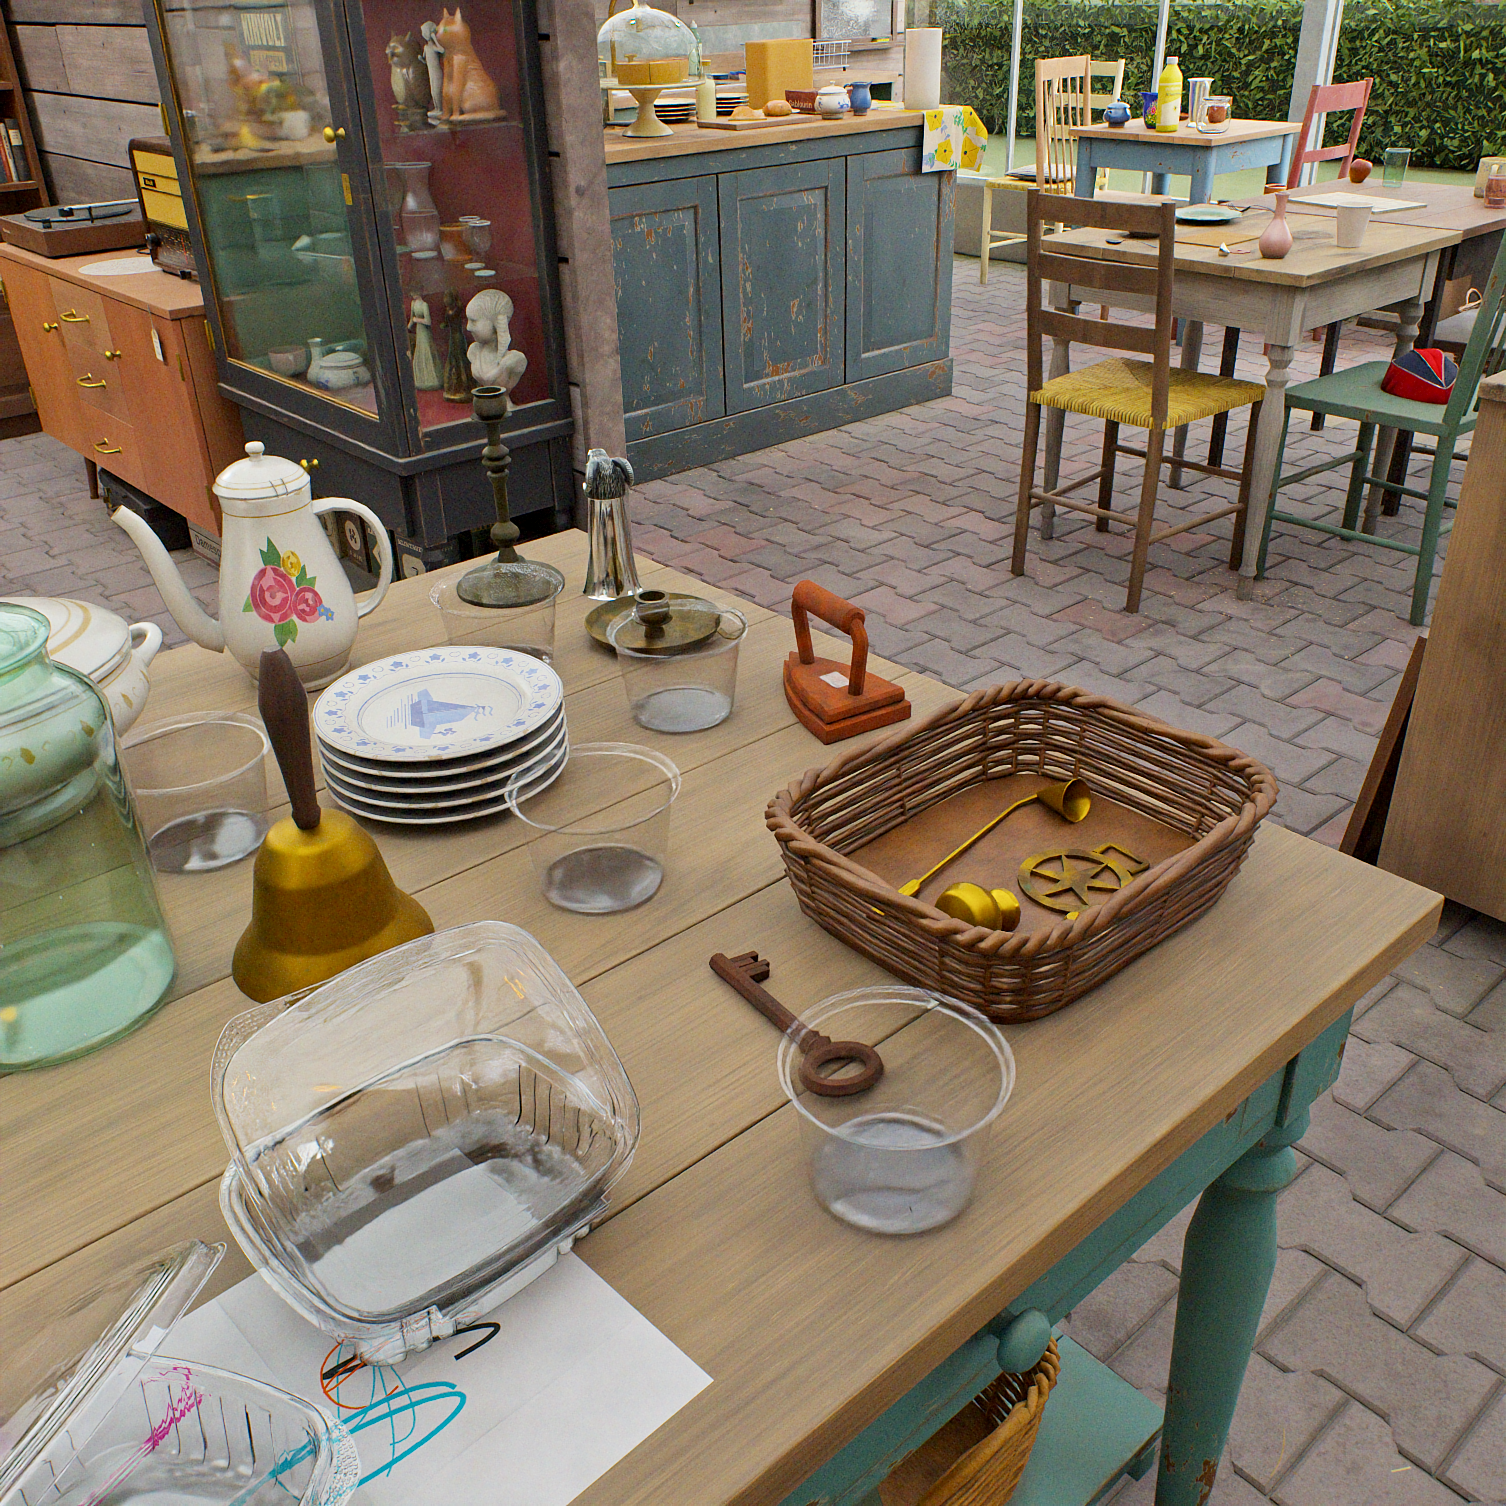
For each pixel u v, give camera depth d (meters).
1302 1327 1.566
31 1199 0.733
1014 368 5.264
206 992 0.880
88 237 3.634
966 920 0.860
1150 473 3.126
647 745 1.146
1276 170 5.503
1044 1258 0.707
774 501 4.019
